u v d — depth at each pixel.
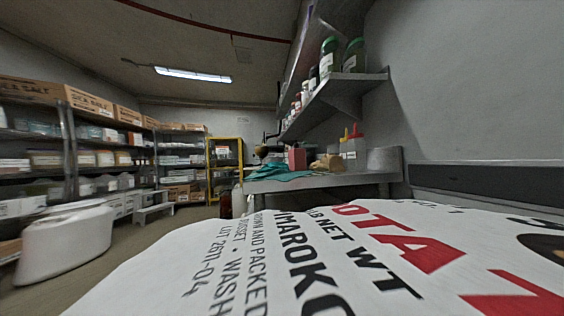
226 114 3.287
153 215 2.543
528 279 0.120
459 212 0.222
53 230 1.372
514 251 0.147
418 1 0.456
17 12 1.768
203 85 2.636
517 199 0.310
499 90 0.325
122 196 2.214
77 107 1.819
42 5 1.657
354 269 0.110
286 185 0.391
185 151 3.105
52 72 2.064
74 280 1.320
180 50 1.906
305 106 0.700
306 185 0.403
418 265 0.118
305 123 1.004
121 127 2.522
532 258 0.142
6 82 1.721
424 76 0.422
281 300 0.090
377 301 0.090
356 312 0.084
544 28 0.302
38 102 1.715
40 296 1.248
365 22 0.626
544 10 0.305
